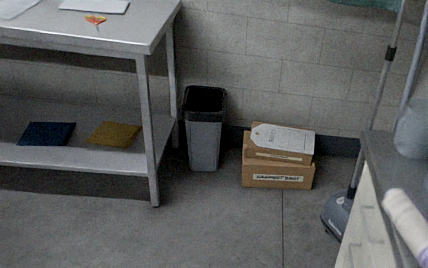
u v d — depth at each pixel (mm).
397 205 845
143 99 1664
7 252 1692
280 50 2200
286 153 2204
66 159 1879
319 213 2196
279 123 2480
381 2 1788
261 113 2428
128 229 1894
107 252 1774
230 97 2349
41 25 1476
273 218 2108
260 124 2380
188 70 2231
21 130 1991
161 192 2124
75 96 2275
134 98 2309
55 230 1821
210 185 2230
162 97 2317
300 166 2236
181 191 2155
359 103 2436
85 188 2057
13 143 1906
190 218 2013
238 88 2318
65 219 1879
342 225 1846
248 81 2296
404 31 2186
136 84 2258
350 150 2643
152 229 1917
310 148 2259
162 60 2186
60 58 2139
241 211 2110
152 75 2233
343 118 2491
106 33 1514
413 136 1198
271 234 2017
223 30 2112
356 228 1271
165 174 2241
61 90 2247
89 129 2087
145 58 1573
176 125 2333
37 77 2192
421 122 2258
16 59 2125
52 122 2068
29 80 2199
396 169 1046
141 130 2155
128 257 1771
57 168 1846
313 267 1896
